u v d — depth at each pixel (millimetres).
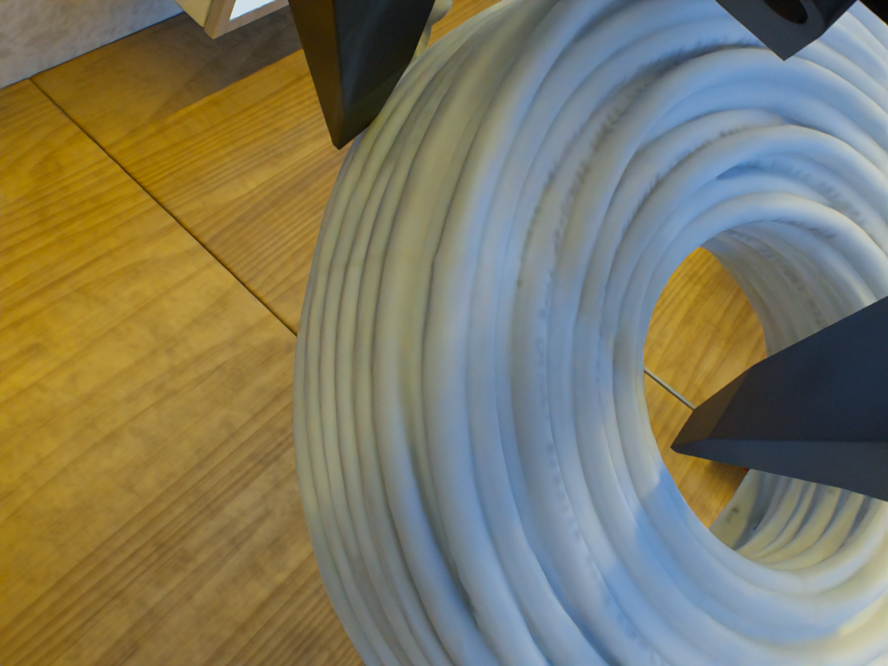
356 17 141
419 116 165
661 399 454
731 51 183
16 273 354
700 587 169
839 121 199
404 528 148
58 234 369
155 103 422
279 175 429
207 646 313
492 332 150
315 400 168
